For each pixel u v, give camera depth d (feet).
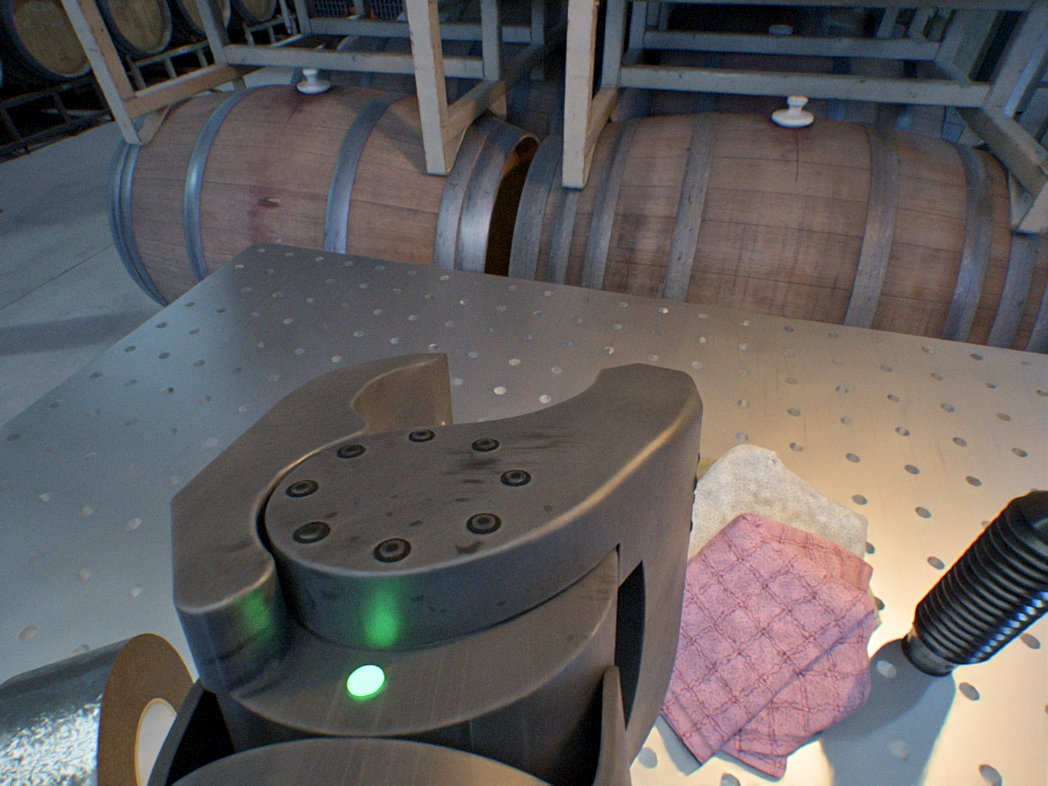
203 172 3.975
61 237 9.685
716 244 3.197
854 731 1.225
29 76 12.787
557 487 0.283
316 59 4.541
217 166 3.947
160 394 2.078
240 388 2.096
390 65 4.407
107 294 8.295
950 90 3.536
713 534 1.391
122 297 8.228
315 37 5.758
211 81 4.659
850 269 3.050
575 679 0.246
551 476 0.293
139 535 1.626
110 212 4.427
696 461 0.417
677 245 3.256
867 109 4.710
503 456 0.315
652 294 3.352
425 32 3.124
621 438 0.330
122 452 1.867
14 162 12.410
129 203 4.280
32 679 0.935
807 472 1.757
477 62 4.214
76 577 1.533
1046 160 2.796
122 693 0.936
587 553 0.279
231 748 0.303
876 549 1.553
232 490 0.290
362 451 0.324
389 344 2.281
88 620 1.439
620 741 0.242
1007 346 3.048
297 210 3.799
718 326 2.335
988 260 2.986
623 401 0.386
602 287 3.460
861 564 1.341
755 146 3.308
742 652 1.205
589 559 0.281
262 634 0.232
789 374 2.103
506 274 4.980
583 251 3.471
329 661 0.242
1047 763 1.175
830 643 1.193
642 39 4.929
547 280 3.607
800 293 3.115
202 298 2.560
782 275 3.120
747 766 1.180
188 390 2.092
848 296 3.070
